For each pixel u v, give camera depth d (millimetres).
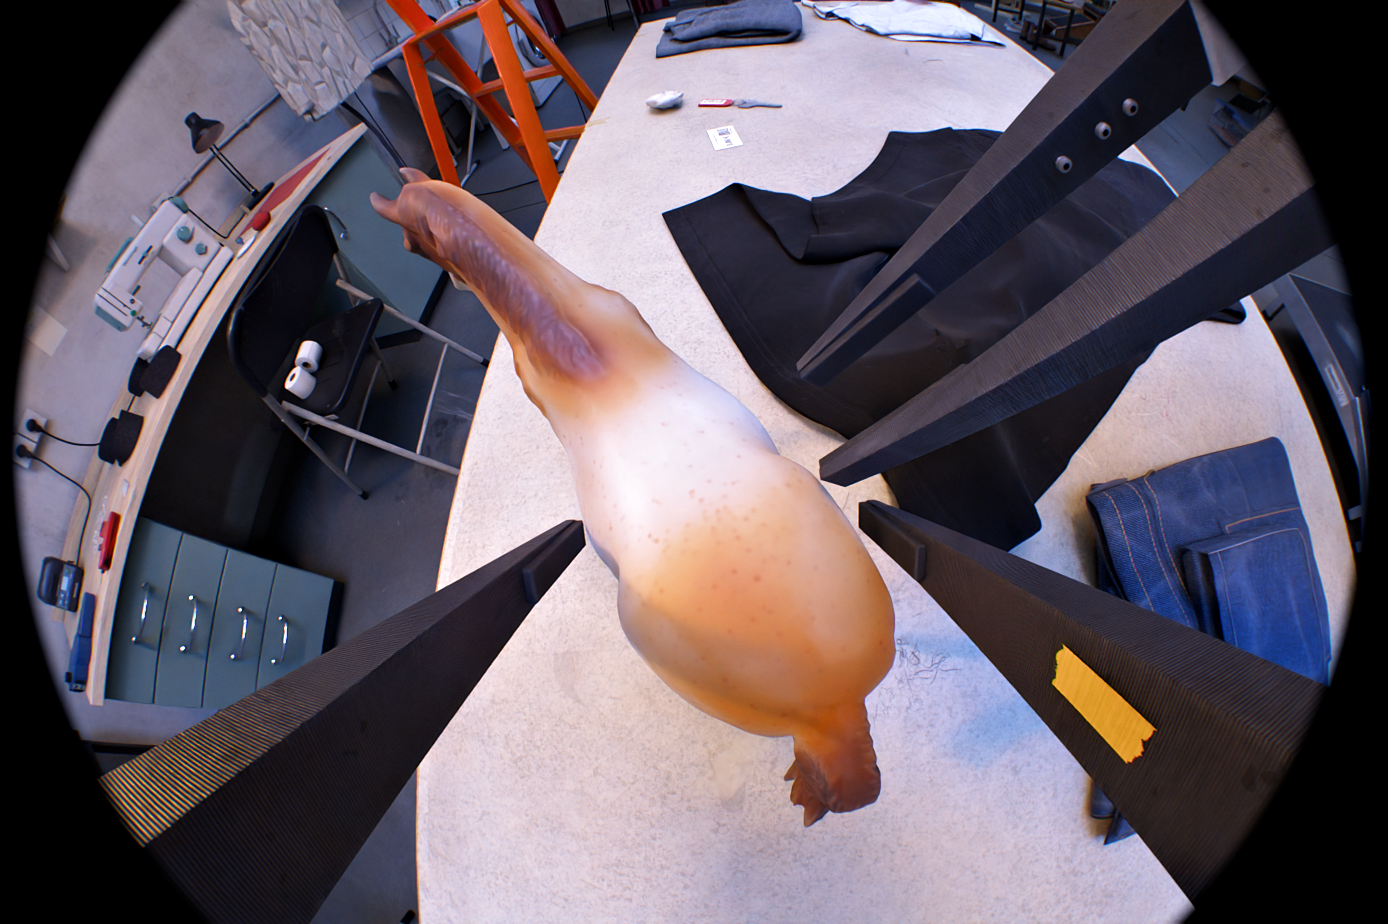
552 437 305
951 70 459
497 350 355
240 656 691
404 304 1379
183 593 591
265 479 1352
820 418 259
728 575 71
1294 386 181
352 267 1140
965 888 140
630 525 82
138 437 563
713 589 71
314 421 832
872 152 381
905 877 152
